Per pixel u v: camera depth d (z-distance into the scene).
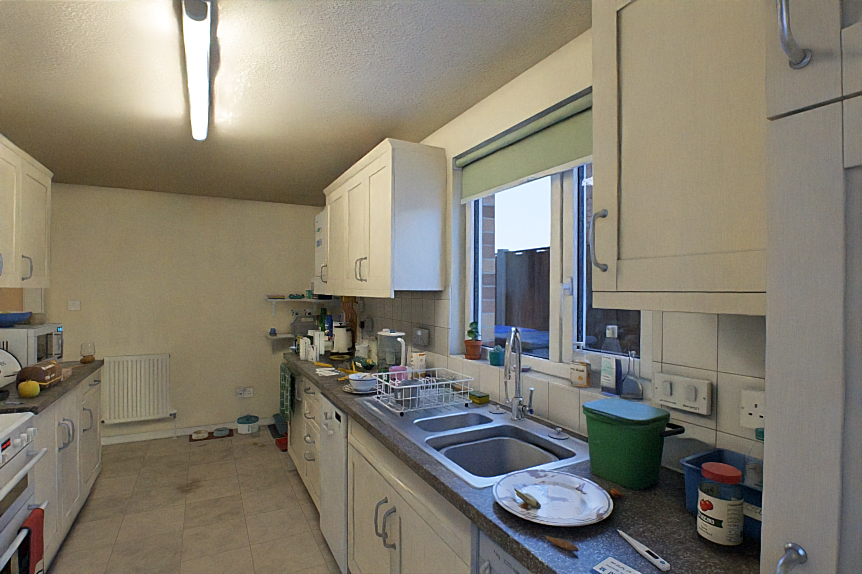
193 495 2.837
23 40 1.490
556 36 1.485
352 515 1.838
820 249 0.438
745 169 0.738
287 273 4.462
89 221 3.665
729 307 0.756
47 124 2.278
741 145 0.743
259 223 4.329
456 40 1.517
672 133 0.857
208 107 2.085
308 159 2.933
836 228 0.426
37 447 1.759
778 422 0.470
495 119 1.908
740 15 0.742
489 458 1.462
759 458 0.975
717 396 1.060
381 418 1.607
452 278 2.243
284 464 3.376
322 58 1.640
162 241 3.928
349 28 1.449
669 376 1.151
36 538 1.525
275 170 3.207
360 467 1.743
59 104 2.029
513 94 1.796
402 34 1.483
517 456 1.458
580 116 1.527
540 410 1.629
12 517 1.488
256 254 4.317
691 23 0.820
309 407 2.627
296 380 3.001
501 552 0.939
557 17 1.379
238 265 4.238
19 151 2.232
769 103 0.479
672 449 1.163
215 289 4.141
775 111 0.473
